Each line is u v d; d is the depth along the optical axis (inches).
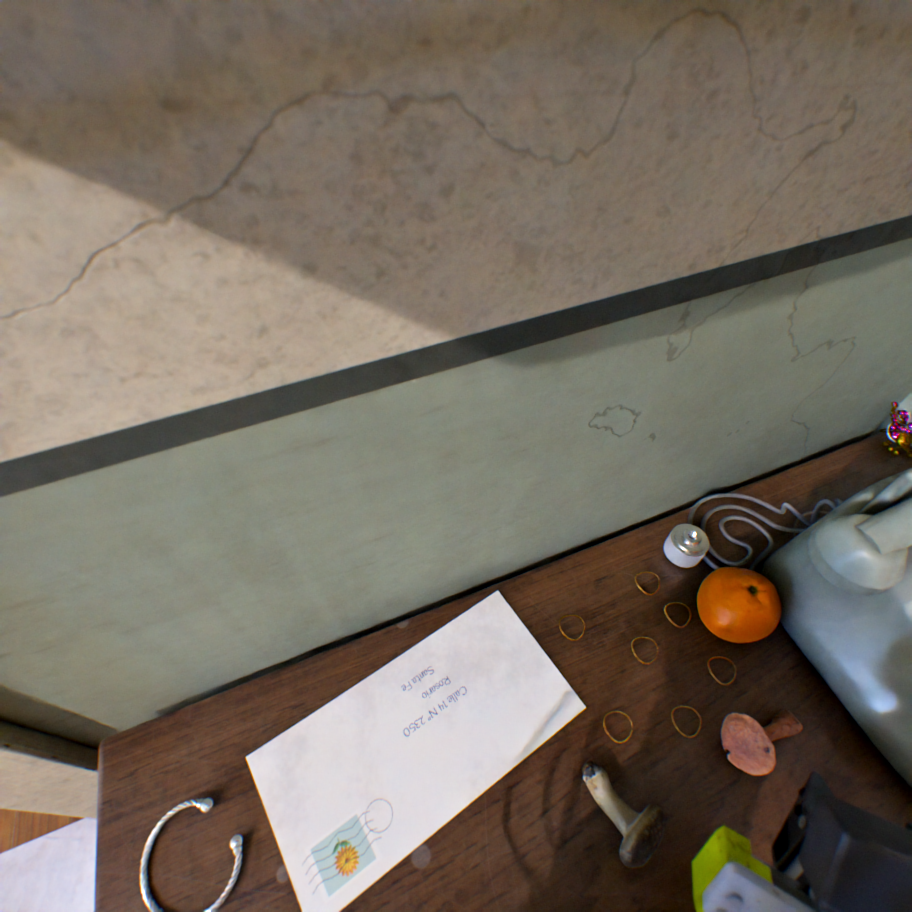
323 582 14.22
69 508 8.98
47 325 6.67
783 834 10.08
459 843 13.06
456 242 8.05
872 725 13.90
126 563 10.58
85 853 36.91
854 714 14.34
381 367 9.33
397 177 6.98
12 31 4.71
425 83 6.28
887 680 13.66
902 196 11.45
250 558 12.10
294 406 9.23
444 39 6.03
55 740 14.59
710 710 14.90
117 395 7.76
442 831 13.22
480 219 7.91
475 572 17.67
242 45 5.39
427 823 13.28
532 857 12.88
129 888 12.59
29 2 4.63
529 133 7.22
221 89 5.59
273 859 12.90
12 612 10.36
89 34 4.91
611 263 9.61
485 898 12.41
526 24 6.23
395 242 7.66
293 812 13.45
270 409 9.07
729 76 7.75
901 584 13.91
